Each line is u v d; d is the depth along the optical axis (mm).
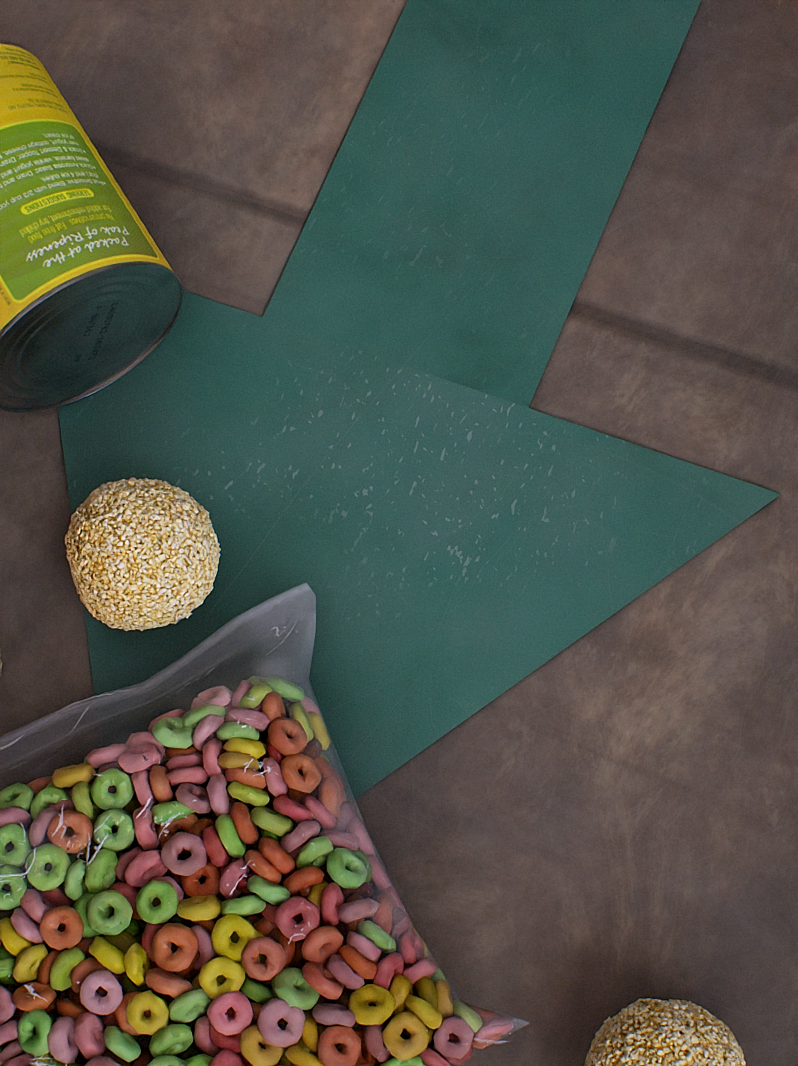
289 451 836
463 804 790
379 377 840
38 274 785
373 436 833
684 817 778
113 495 789
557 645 801
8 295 787
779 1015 755
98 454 845
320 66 883
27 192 797
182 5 899
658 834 778
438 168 862
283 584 821
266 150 875
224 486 835
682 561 804
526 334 837
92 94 893
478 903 779
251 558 825
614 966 767
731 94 856
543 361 833
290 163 872
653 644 798
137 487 793
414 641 808
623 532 810
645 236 844
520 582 809
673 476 814
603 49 868
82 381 843
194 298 859
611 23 870
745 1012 757
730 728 785
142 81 891
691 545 805
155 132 884
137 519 782
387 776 796
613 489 815
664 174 850
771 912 765
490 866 782
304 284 855
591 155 855
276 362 847
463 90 870
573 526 813
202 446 841
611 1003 763
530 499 818
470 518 819
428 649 807
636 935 769
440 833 788
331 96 878
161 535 784
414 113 870
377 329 846
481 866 783
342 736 801
